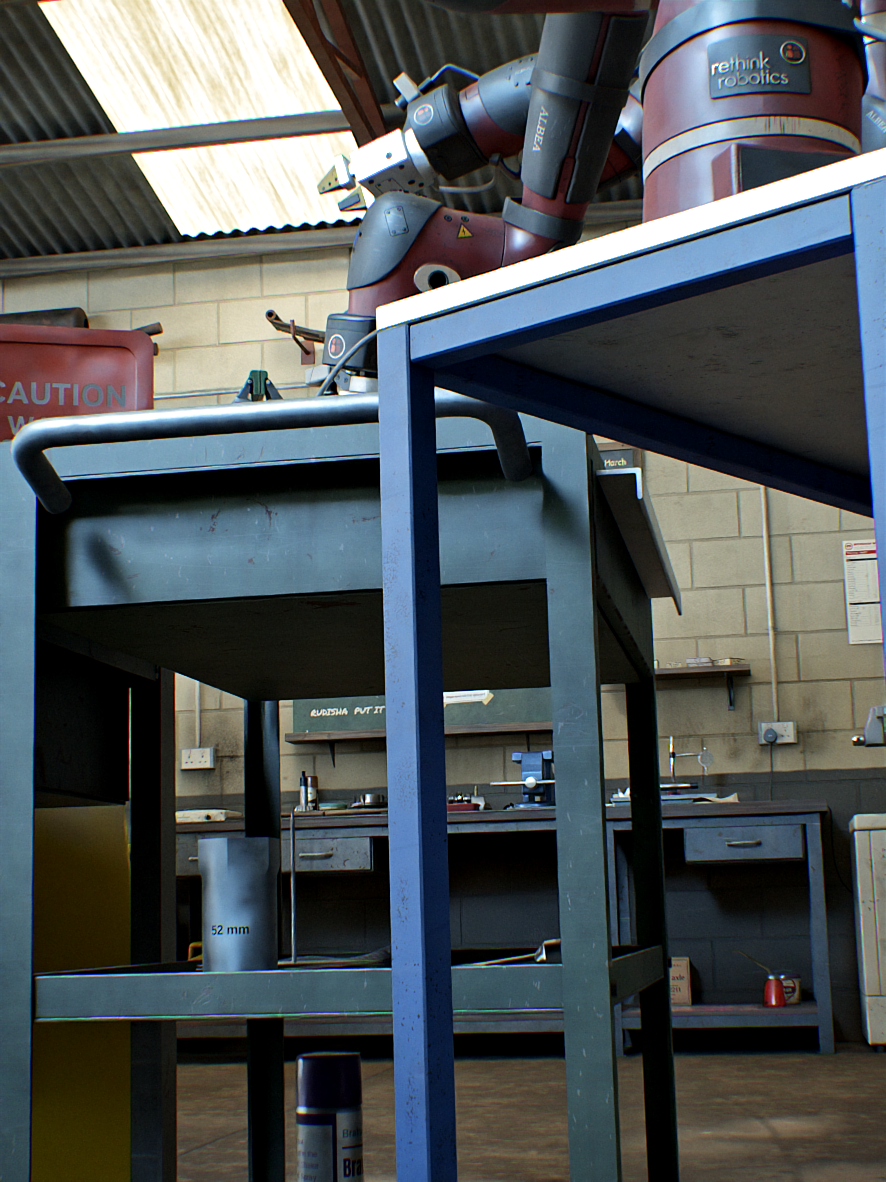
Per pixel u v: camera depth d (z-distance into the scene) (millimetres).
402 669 1091
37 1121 2161
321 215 7853
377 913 7552
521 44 6699
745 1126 4450
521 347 1176
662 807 6798
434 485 1120
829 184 938
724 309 1113
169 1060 1969
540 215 1784
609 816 6828
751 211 967
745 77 1105
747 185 1077
